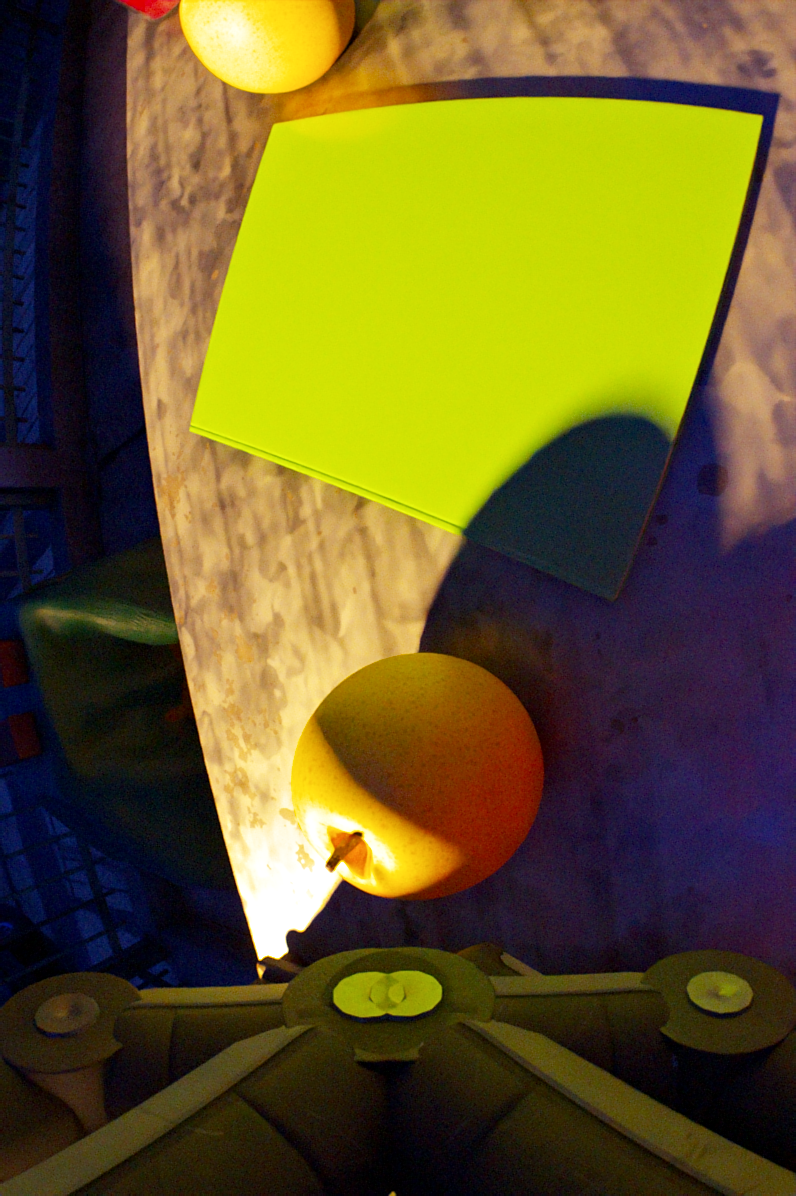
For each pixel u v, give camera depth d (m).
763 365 0.142
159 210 0.300
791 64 0.111
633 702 0.180
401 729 0.154
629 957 0.187
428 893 0.158
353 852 0.165
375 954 0.055
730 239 0.132
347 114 0.202
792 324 0.135
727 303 0.145
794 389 0.138
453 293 0.188
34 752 1.059
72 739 1.061
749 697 0.158
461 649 0.217
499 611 0.206
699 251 0.139
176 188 0.289
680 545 0.166
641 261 0.149
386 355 0.208
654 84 0.140
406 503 0.211
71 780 1.051
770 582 0.151
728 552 0.157
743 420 0.149
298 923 0.295
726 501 0.156
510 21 0.162
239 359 0.255
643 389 0.157
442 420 0.198
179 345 0.297
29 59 1.674
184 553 0.311
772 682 0.153
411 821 0.145
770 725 0.154
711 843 0.168
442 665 0.176
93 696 1.108
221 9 0.163
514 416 0.182
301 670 0.267
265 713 0.286
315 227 0.220
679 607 0.168
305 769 0.162
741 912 0.162
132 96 0.315
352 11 0.186
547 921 0.207
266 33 0.175
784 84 0.115
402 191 0.193
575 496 0.174
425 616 0.224
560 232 0.162
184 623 0.318
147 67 0.303
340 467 0.227
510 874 0.215
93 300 1.787
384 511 0.229
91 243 1.785
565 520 0.177
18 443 1.689
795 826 0.151
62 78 1.760
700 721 0.168
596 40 0.146
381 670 0.177
